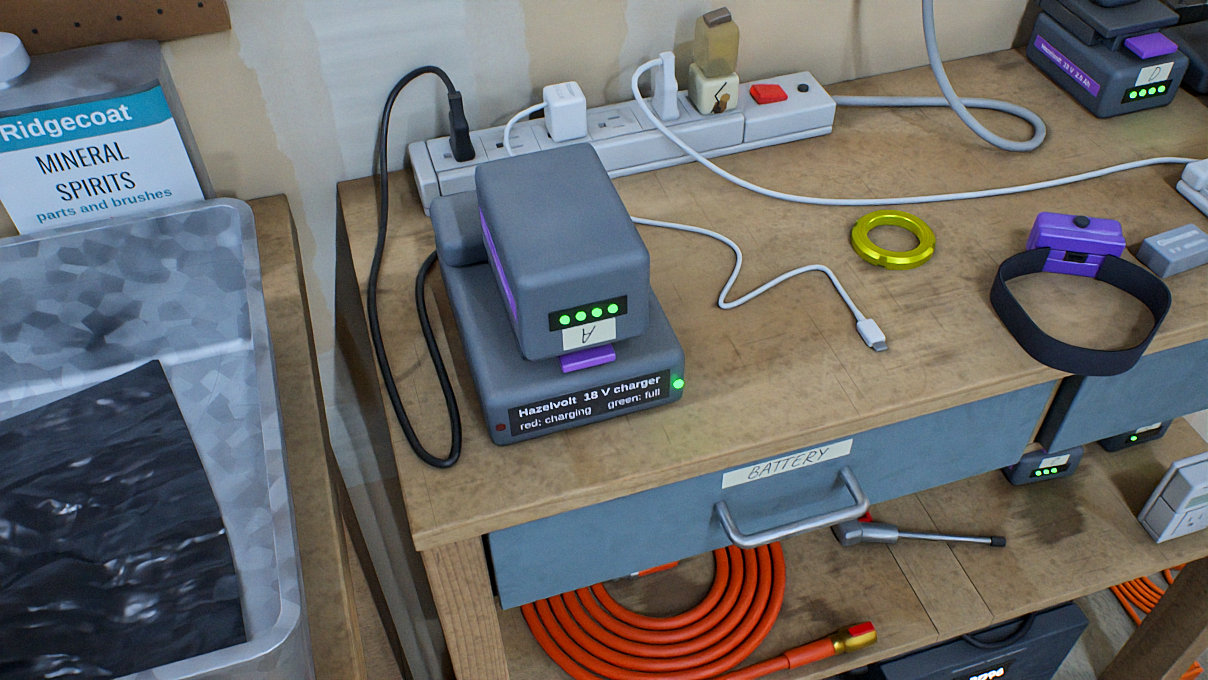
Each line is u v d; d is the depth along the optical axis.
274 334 0.684
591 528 0.633
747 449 0.612
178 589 0.542
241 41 0.701
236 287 0.644
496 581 0.645
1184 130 0.822
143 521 0.571
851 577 1.021
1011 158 0.801
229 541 0.567
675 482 0.625
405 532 1.159
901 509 1.076
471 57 0.763
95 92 0.590
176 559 0.556
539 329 0.538
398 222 0.764
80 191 0.629
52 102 0.586
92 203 0.637
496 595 0.682
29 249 0.585
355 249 0.743
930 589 1.010
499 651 0.721
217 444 0.615
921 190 0.776
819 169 0.797
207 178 0.689
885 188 0.778
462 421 0.628
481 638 0.700
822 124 0.818
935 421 0.667
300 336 0.682
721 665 0.947
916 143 0.818
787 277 0.709
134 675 0.399
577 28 0.772
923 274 0.710
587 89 0.813
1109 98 0.816
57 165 0.613
